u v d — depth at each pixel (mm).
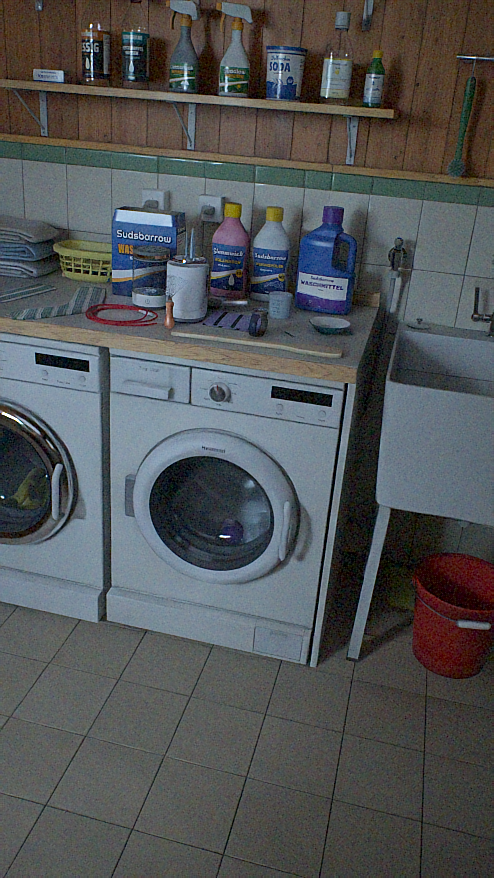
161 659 2054
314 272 2054
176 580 2087
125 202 2312
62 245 2252
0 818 1574
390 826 1625
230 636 2075
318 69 2042
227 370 1793
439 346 2135
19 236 2180
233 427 1853
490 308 2176
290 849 1557
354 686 2012
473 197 2069
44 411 1944
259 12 2021
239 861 1525
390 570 2523
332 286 2052
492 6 1889
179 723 1850
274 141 2143
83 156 2286
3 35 2207
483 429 1712
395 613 2319
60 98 2241
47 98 2250
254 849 1552
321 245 2019
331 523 1873
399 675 2064
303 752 1794
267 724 1867
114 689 1938
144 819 1597
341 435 1771
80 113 2244
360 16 1968
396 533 2546
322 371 1687
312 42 2019
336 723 1886
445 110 2008
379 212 2144
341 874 1515
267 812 1635
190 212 2276
